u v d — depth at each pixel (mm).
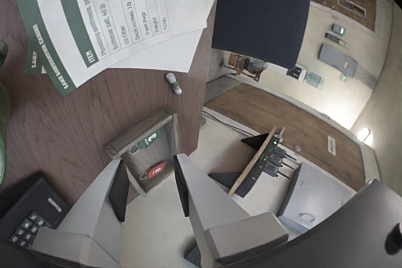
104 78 173
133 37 164
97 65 152
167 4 159
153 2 142
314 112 1512
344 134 1293
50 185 155
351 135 1276
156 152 359
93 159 227
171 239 580
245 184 659
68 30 93
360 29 929
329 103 2289
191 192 53
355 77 1595
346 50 1440
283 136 1145
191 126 439
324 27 1468
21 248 75
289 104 1584
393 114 776
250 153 990
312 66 2141
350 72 1578
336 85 1990
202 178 62
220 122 1194
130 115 248
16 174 108
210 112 1266
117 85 196
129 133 250
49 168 158
